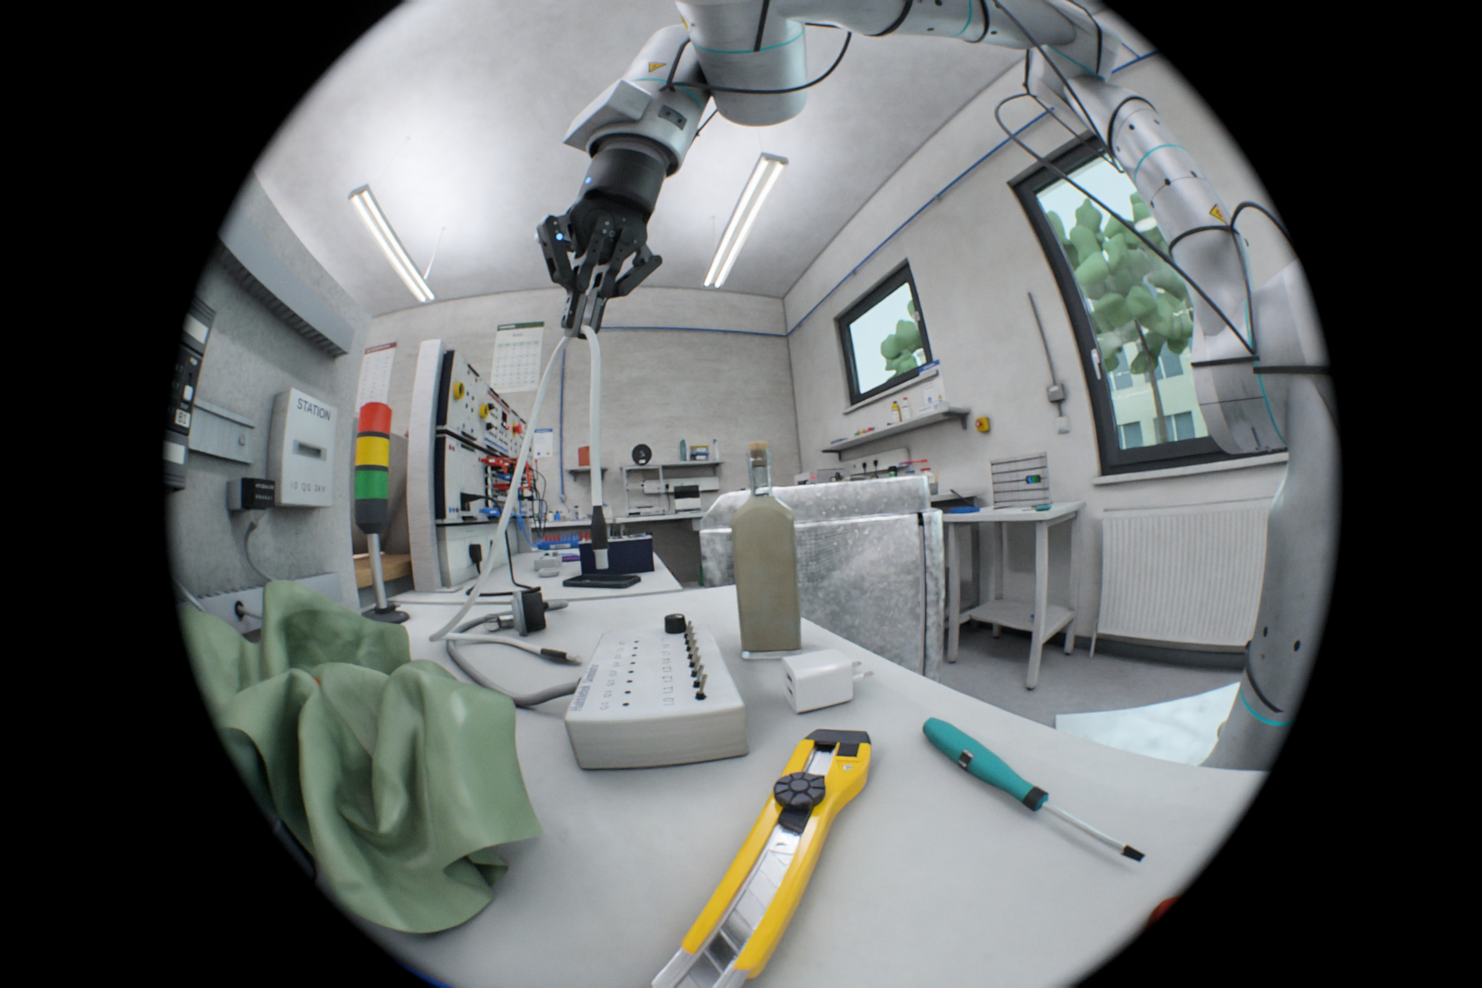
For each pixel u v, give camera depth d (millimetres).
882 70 1228
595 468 256
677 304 4074
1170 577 803
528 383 3439
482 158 1485
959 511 1658
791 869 75
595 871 77
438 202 1677
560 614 457
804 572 905
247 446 76
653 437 3883
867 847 90
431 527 552
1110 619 1091
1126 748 174
